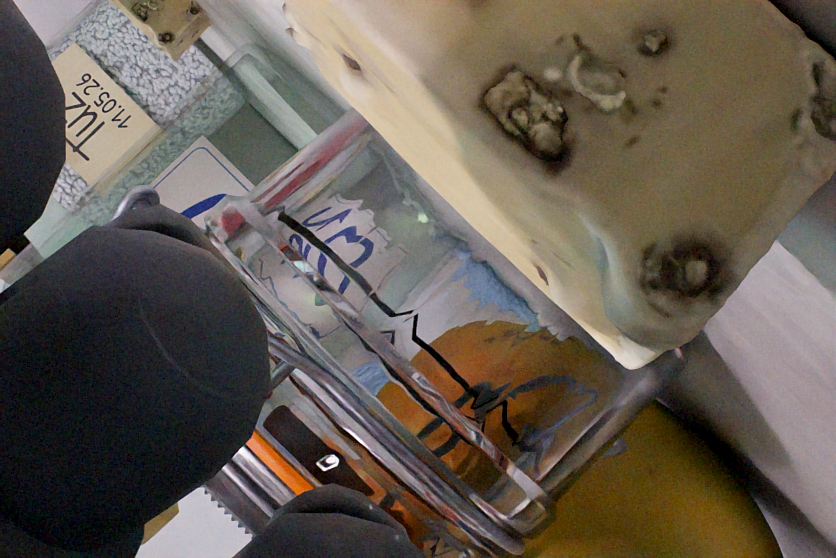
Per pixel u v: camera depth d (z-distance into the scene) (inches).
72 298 2.69
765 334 6.71
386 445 7.33
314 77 14.39
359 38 3.44
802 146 3.25
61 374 2.65
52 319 2.68
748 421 9.53
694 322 3.22
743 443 10.69
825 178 3.27
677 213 3.25
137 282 2.72
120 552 2.93
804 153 3.25
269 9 12.51
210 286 2.80
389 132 4.47
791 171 3.25
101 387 2.65
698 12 3.31
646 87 3.30
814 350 6.11
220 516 31.05
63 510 2.71
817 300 5.37
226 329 2.78
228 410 2.78
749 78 3.29
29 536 2.76
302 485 7.23
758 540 11.55
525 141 3.30
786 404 7.78
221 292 2.81
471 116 3.31
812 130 3.26
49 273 2.76
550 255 3.89
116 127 25.31
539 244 3.90
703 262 3.23
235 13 15.56
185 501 31.10
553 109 3.30
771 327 6.47
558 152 3.29
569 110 3.30
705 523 10.93
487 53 3.33
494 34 3.33
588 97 3.30
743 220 3.24
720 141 3.27
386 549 3.08
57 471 2.67
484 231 4.54
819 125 3.26
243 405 2.82
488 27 3.33
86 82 25.21
